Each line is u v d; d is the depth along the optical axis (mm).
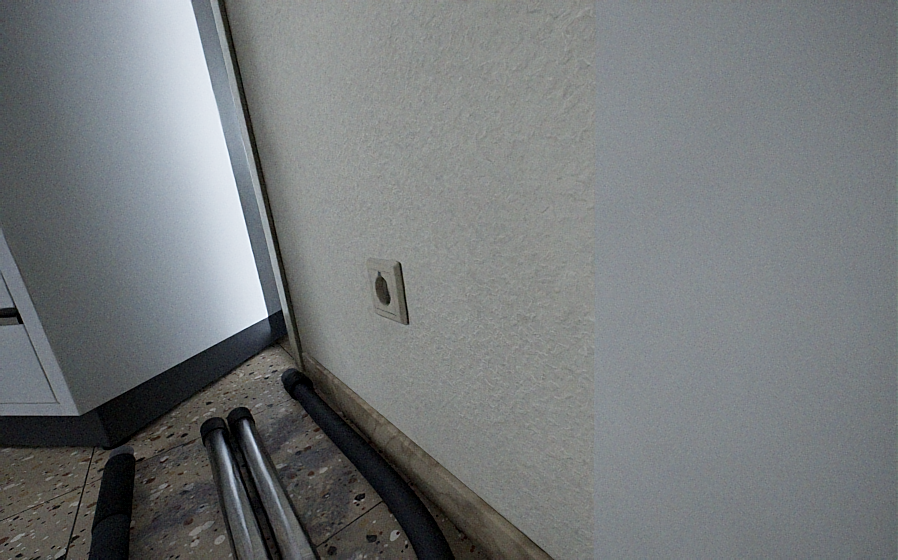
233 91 764
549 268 257
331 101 454
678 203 132
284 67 546
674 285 140
